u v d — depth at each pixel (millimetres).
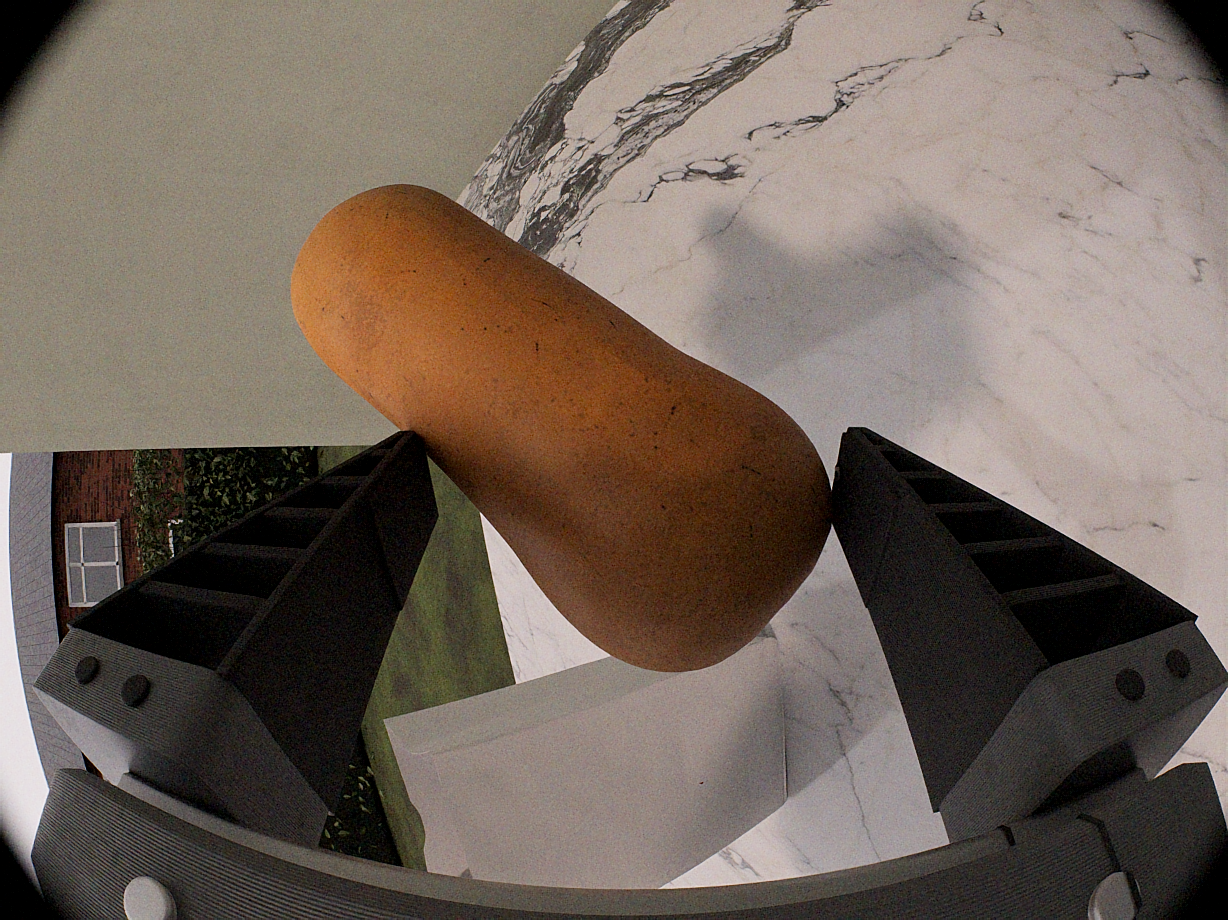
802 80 378
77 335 876
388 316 97
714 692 371
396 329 97
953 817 53
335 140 757
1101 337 238
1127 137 194
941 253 316
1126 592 54
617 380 94
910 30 296
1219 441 178
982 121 274
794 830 403
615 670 377
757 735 394
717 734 367
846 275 373
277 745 51
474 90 753
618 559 87
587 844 276
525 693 353
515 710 327
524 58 712
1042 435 274
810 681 402
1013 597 55
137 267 806
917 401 339
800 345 406
